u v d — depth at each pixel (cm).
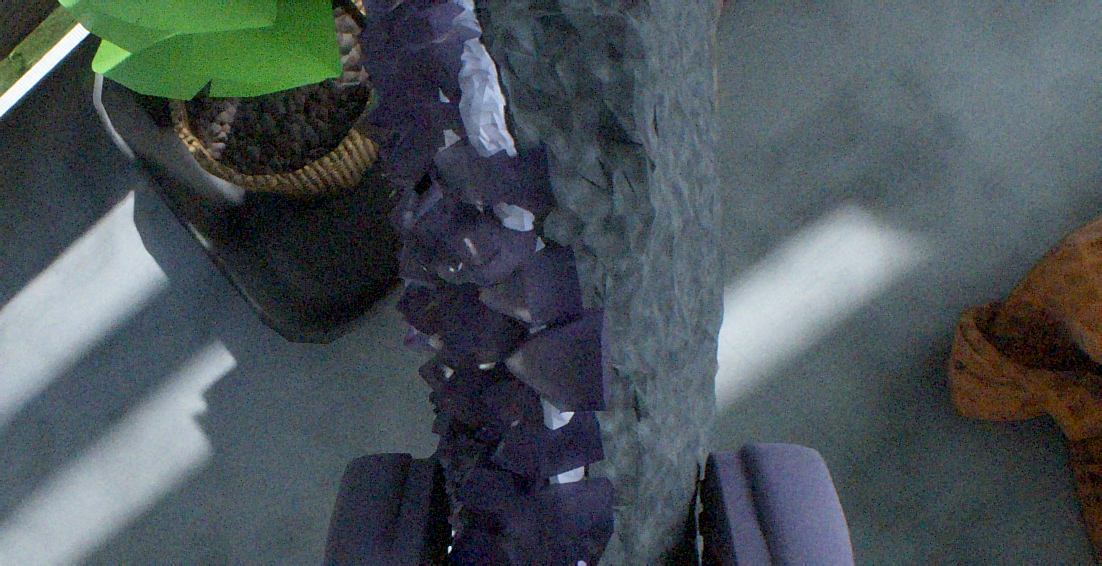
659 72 9.9
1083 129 30.1
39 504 38.7
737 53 32.7
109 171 38.4
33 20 38.9
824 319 31.7
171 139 37.0
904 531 30.9
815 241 31.9
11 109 39.7
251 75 24.9
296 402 36.1
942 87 31.1
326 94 30.6
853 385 31.5
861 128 31.7
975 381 28.8
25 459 38.9
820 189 31.9
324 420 35.9
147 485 37.5
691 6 12.6
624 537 11.5
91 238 38.5
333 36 24.7
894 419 31.1
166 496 37.3
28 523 38.8
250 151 31.2
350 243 35.5
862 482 31.3
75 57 39.0
